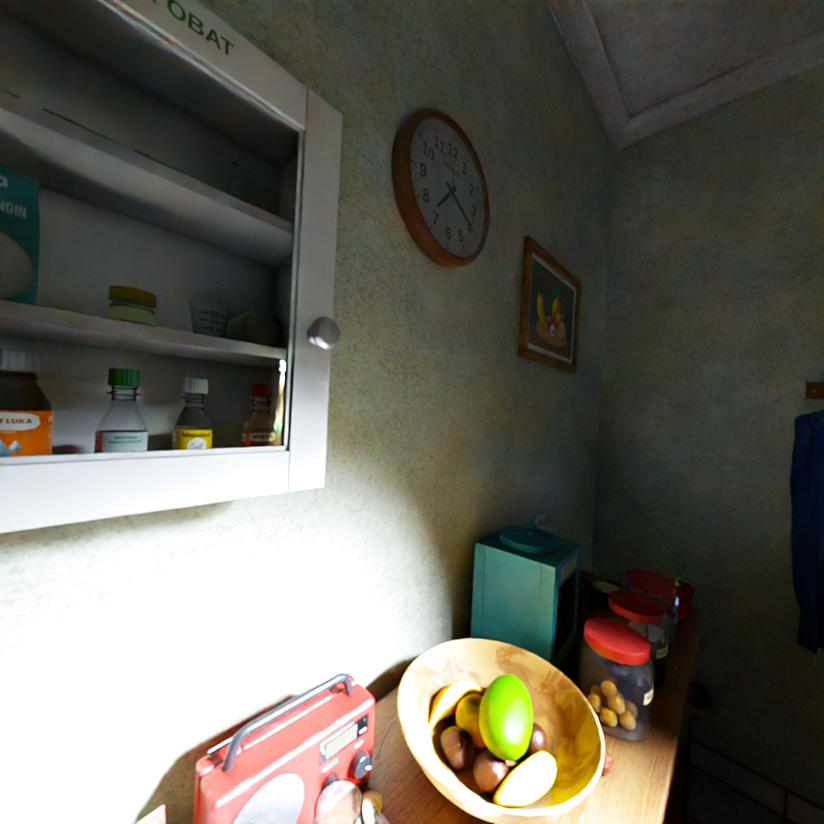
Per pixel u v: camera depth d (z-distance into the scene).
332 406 0.590
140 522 0.407
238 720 0.499
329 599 0.602
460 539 0.881
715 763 1.372
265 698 0.526
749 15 1.164
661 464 1.519
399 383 0.702
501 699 0.541
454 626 0.879
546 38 1.108
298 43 0.520
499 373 0.986
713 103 1.422
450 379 0.823
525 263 1.049
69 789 0.372
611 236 1.680
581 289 1.435
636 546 1.573
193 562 0.448
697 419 1.440
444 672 0.674
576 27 1.197
